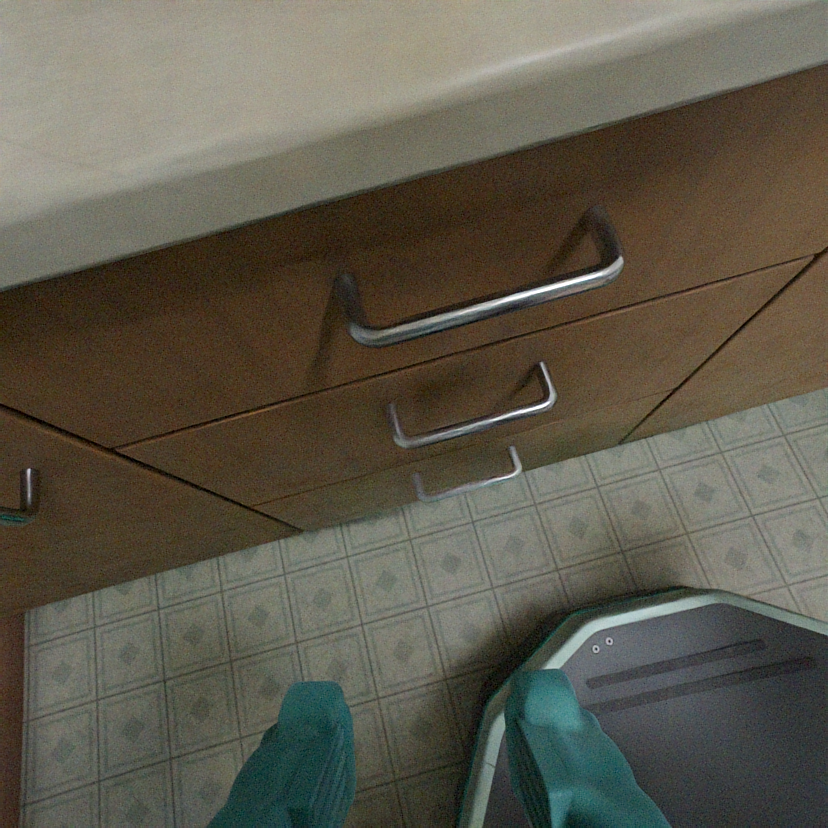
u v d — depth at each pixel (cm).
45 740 81.7
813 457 85.6
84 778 79.6
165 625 85.5
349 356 30.8
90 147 15.1
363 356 31.3
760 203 26.9
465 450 58.1
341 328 27.7
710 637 55.4
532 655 64.4
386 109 15.1
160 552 66.1
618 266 22.6
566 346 37.9
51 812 78.6
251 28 16.2
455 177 19.8
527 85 15.4
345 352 30.2
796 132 22.5
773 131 22.1
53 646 86.0
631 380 49.9
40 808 78.9
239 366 28.6
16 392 25.4
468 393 41.7
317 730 14.0
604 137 19.8
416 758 76.6
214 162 15.2
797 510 83.2
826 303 43.8
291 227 20.0
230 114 15.1
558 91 15.8
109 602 87.5
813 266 36.2
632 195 23.6
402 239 22.3
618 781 11.9
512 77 15.1
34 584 64.2
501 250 24.9
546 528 85.5
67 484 37.7
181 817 76.9
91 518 46.3
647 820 10.7
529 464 74.9
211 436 36.4
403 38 15.5
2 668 81.5
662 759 52.4
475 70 15.0
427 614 82.8
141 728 81.0
